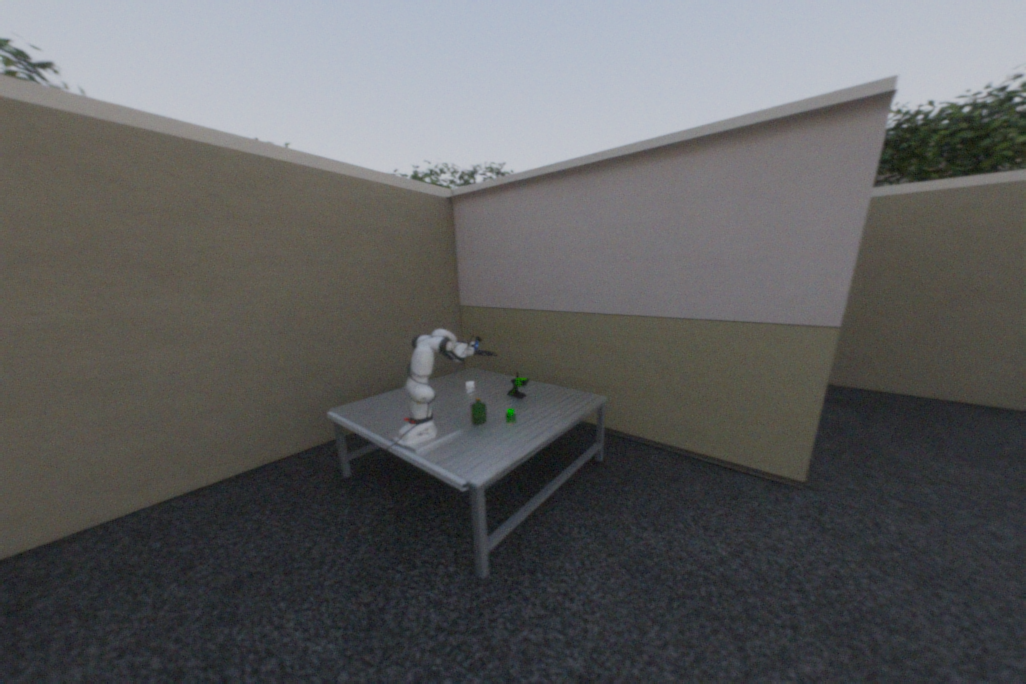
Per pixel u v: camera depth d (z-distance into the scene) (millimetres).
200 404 2173
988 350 3374
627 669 1177
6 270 1567
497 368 3636
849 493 2111
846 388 4065
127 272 1854
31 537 1730
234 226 2179
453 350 1993
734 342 2212
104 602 1448
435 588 1495
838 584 1491
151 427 2013
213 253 2118
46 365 1690
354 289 2843
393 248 3067
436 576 1556
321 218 2569
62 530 1805
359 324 2920
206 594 1479
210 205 2076
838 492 2122
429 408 1761
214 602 1442
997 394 3399
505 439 1758
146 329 1940
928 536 1758
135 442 1970
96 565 1639
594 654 1225
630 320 2612
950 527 1818
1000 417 3196
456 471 1468
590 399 2319
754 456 2286
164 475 2088
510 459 1560
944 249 3407
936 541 1724
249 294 2290
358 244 2816
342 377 2870
